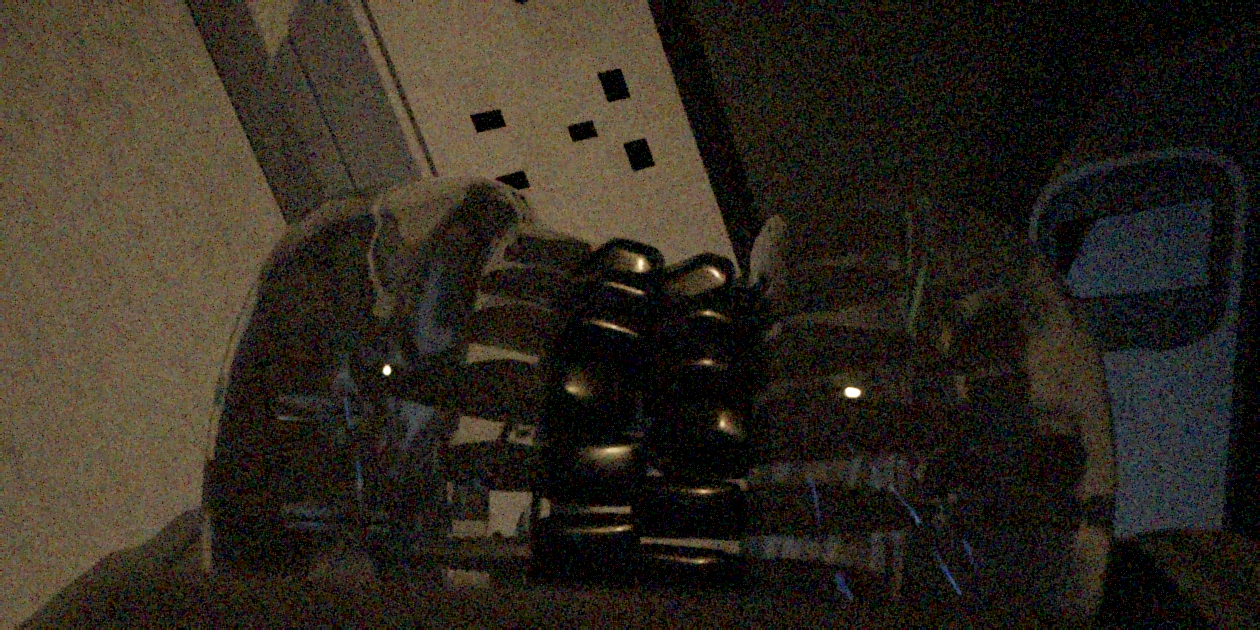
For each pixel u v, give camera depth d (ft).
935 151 0.760
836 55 0.784
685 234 0.650
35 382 0.582
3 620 0.564
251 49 0.615
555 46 0.588
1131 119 0.565
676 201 0.647
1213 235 0.547
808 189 0.858
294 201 0.663
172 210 0.639
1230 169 0.518
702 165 0.670
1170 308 0.588
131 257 0.621
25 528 0.574
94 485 0.599
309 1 0.532
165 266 0.634
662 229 0.637
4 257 0.575
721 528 0.264
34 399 0.581
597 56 0.609
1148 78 0.581
